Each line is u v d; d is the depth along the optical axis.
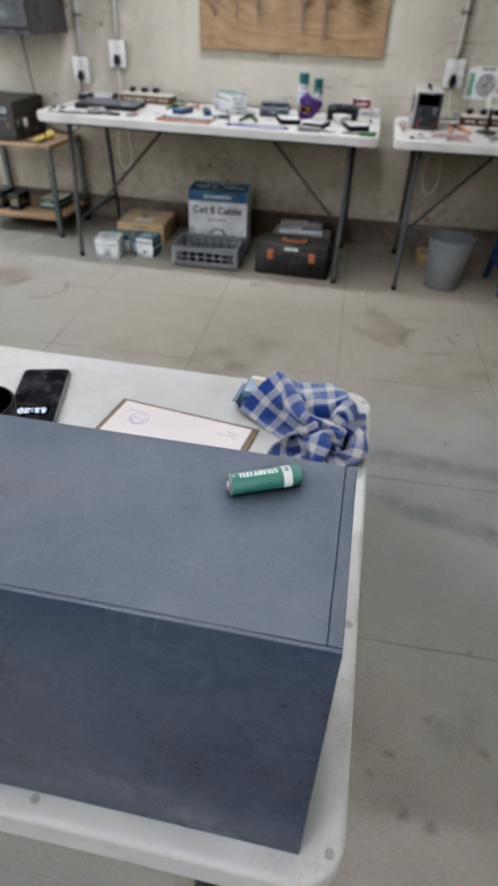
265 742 0.360
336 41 3.211
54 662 0.353
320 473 0.404
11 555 0.336
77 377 0.990
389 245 3.800
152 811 0.457
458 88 3.244
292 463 0.411
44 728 0.408
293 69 3.340
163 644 0.319
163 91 3.535
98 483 0.387
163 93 3.437
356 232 3.792
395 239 3.657
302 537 0.355
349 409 0.847
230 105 3.142
